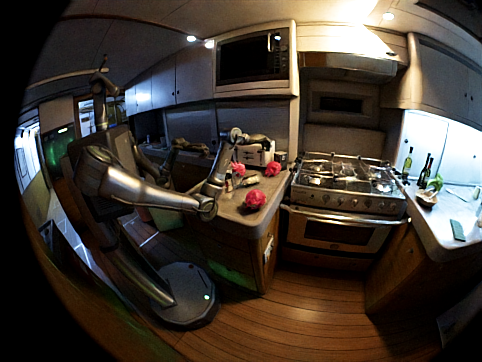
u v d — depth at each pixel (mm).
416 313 405
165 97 1305
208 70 1049
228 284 1011
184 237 1474
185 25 661
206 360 291
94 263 613
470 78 345
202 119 1471
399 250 651
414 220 587
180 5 433
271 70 911
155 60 1116
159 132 2510
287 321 702
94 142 233
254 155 1149
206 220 525
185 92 1194
